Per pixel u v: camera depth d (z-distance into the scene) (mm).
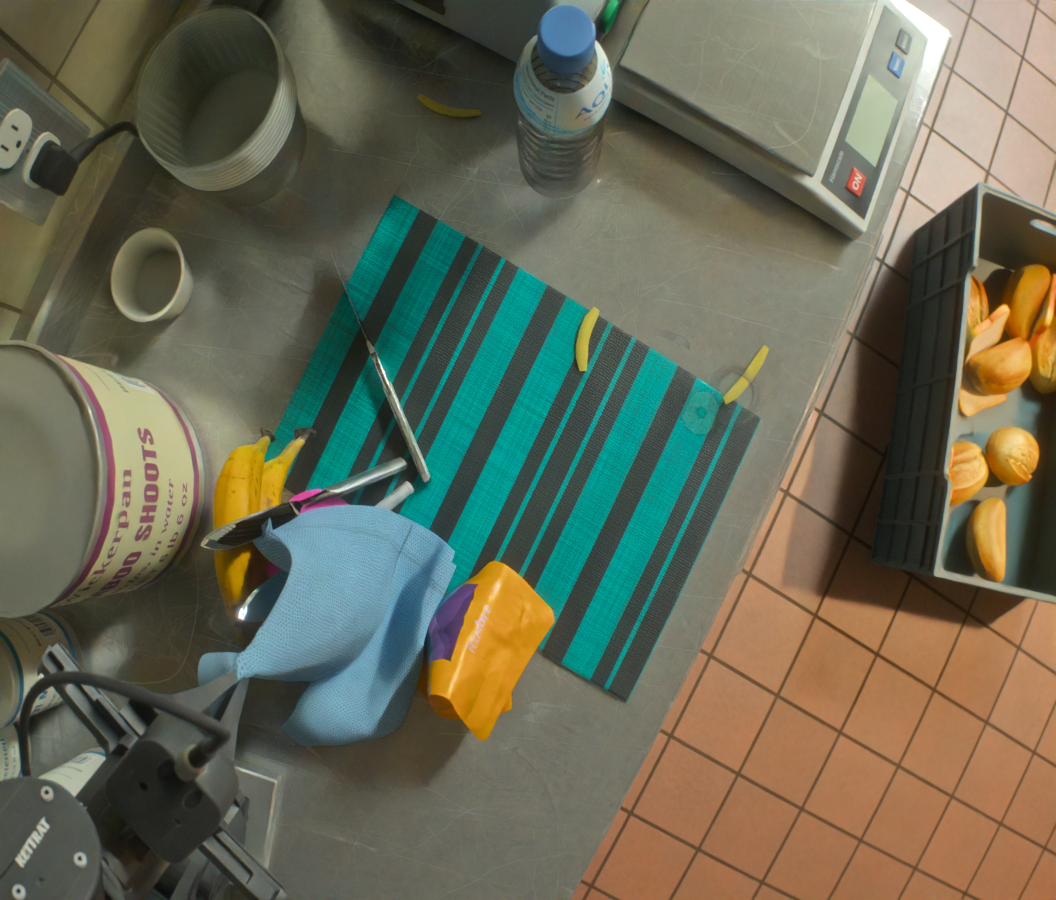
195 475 628
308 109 662
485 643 593
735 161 642
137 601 643
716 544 645
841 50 608
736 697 1529
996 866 1509
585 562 642
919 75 664
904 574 1538
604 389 648
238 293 655
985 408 1545
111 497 487
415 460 636
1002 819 1514
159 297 650
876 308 1562
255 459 575
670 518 644
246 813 613
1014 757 1520
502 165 659
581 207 657
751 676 1530
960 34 1591
